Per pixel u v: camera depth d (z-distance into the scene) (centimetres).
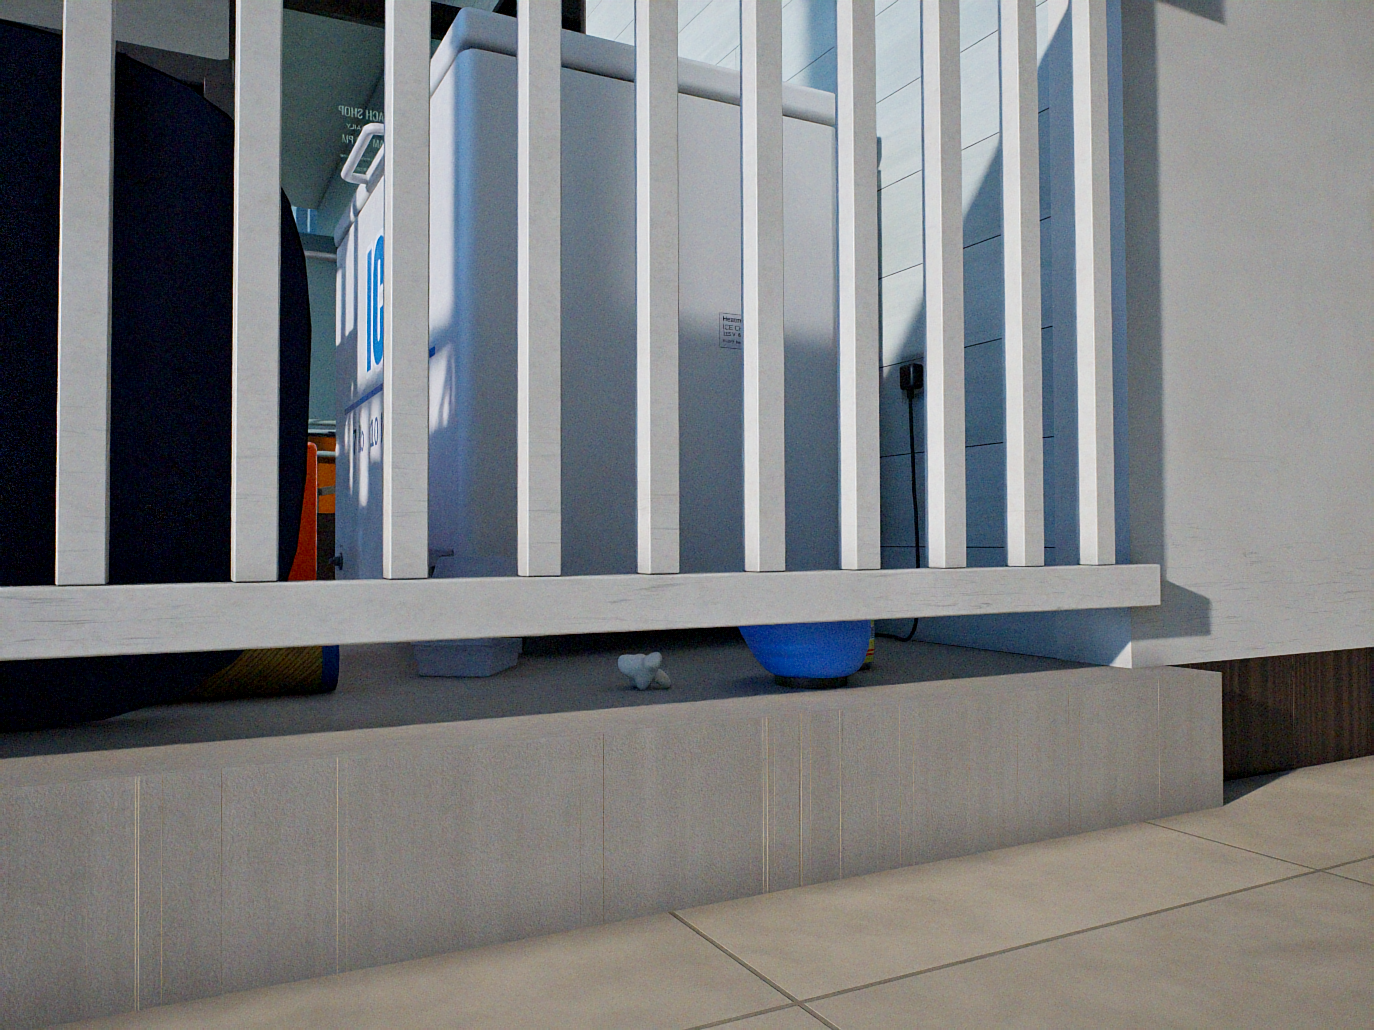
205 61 188.6
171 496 87.2
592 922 85.6
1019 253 115.2
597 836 86.0
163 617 74.6
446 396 142.9
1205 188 136.4
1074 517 135.9
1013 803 107.5
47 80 75.9
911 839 101.2
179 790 71.7
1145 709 117.1
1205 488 135.0
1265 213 142.3
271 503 78.5
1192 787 120.5
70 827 68.6
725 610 96.1
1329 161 149.6
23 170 76.7
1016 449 115.4
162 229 81.7
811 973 76.0
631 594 91.7
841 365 106.1
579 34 144.3
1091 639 133.2
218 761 75.3
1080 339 121.9
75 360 72.7
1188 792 120.2
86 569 72.7
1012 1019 68.5
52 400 81.4
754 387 99.2
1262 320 141.4
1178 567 132.2
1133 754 116.0
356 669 129.9
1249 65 141.4
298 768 75.3
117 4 485.7
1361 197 153.1
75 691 87.8
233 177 83.0
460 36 137.3
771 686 113.4
